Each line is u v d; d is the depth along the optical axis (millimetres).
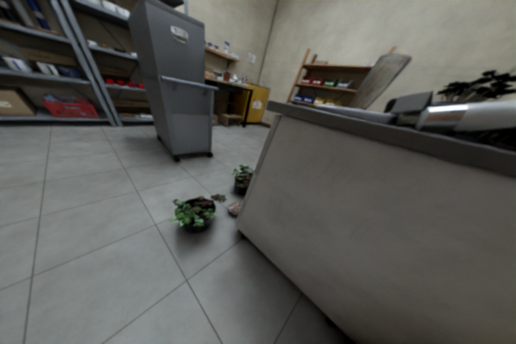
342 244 300
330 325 447
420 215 195
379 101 1816
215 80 1803
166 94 820
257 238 562
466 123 169
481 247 168
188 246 586
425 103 191
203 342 375
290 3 2054
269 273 552
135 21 757
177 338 373
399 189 200
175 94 848
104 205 684
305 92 2376
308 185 302
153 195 797
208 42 1943
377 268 267
